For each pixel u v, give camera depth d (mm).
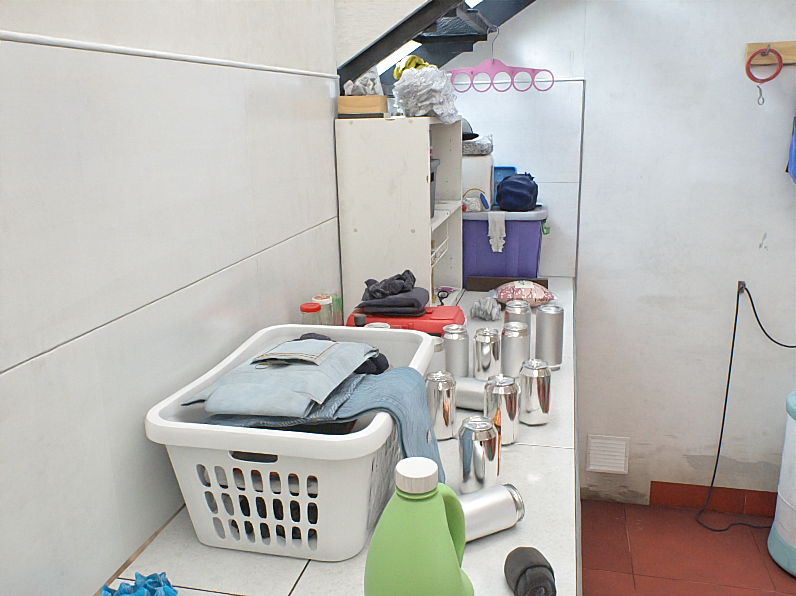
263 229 1456
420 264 1900
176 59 1116
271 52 1478
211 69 1224
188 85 1152
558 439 1383
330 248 1874
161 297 1102
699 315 2616
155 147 1067
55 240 865
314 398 1007
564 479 1235
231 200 1313
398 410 1012
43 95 837
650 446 2786
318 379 1035
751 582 2378
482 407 1494
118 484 1007
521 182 2432
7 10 788
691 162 2491
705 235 2541
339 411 1038
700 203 2518
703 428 2719
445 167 2400
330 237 1871
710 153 2469
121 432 1009
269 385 1038
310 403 1015
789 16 2312
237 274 1348
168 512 1139
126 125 995
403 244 1897
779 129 2401
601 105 2513
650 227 2578
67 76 876
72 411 906
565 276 2696
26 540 836
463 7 1915
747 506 2756
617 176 2560
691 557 2516
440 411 1368
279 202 1532
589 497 2899
